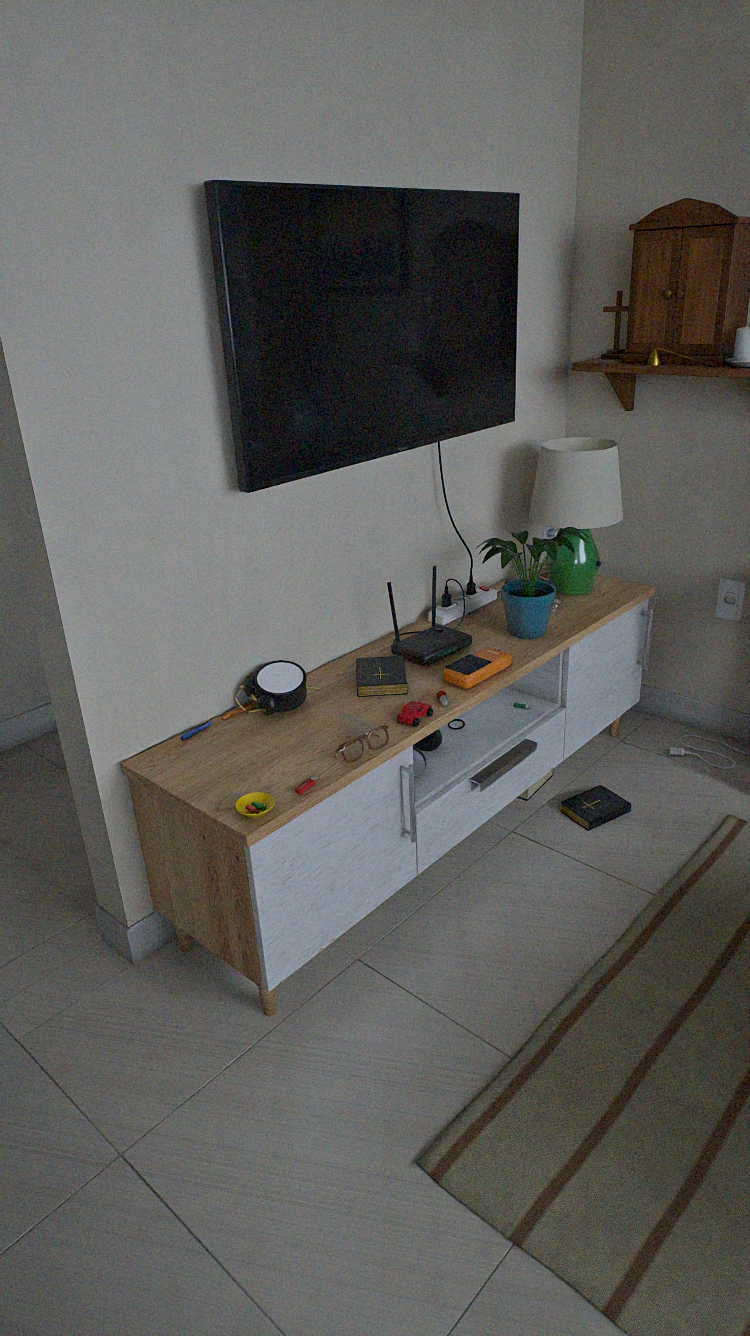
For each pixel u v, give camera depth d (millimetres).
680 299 2169
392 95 1835
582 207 2420
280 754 1728
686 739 2677
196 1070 1643
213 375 1678
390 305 1895
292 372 1737
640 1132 1481
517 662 2073
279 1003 1785
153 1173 1458
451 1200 1393
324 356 1789
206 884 1672
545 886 2080
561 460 2277
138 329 1536
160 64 1445
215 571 1803
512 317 2235
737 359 2109
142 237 1498
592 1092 1556
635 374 2472
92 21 1347
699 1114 1506
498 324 2198
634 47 2192
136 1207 1407
